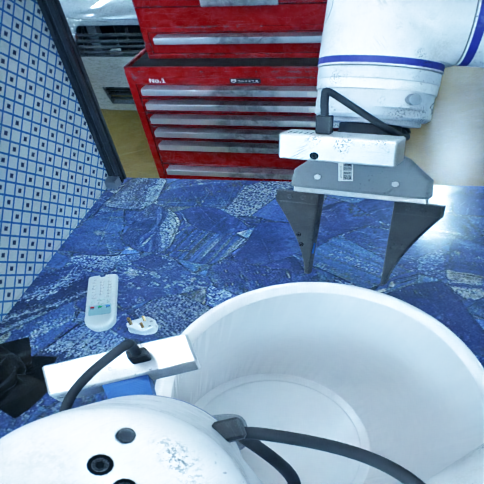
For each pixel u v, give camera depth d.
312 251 0.649
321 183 0.621
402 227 0.607
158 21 1.973
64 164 1.510
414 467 0.693
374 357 0.744
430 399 0.694
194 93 1.996
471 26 0.545
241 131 2.086
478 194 1.507
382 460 0.288
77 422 0.233
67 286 1.403
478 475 0.315
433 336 0.649
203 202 1.604
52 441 0.229
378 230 1.441
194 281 1.372
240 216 1.540
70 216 1.552
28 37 1.347
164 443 0.230
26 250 1.399
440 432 0.671
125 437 0.232
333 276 1.337
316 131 0.552
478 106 3.221
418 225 0.601
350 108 0.541
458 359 0.635
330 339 0.752
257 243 1.451
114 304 1.310
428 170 2.818
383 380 0.762
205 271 1.394
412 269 1.328
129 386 0.440
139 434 0.231
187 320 1.281
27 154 1.375
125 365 0.443
